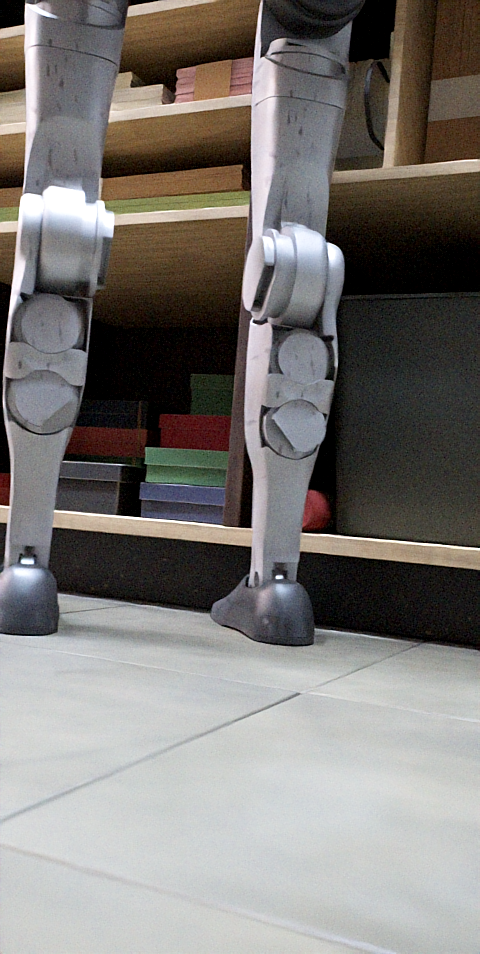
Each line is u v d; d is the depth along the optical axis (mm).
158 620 936
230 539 1013
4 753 422
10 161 1293
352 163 1153
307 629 841
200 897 285
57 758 421
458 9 1111
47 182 864
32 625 771
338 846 338
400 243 1197
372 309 1016
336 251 887
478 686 701
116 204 1192
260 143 939
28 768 402
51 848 314
